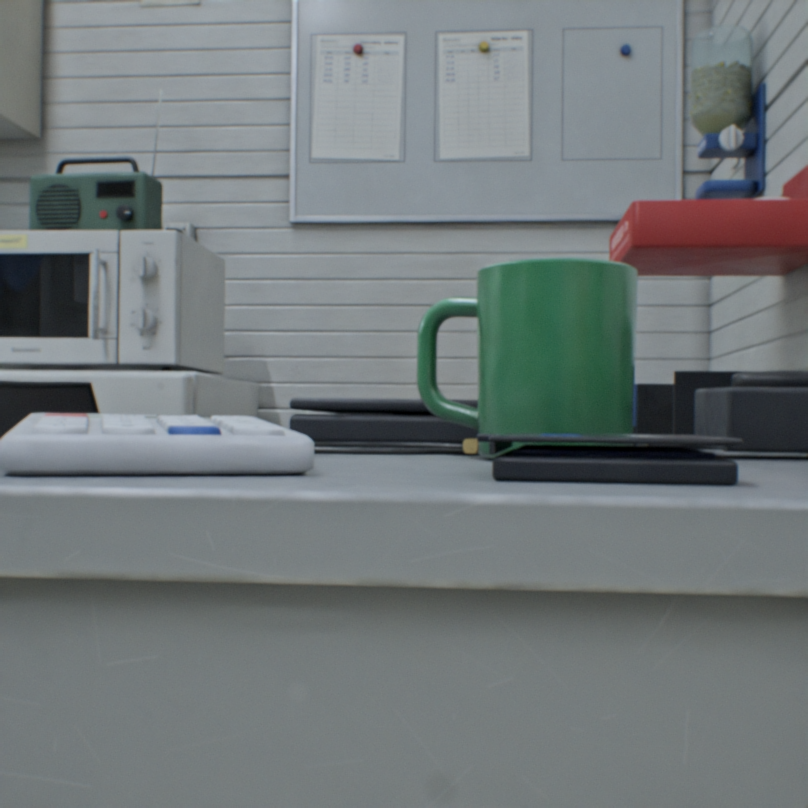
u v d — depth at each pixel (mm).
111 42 2522
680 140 2380
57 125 2531
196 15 2504
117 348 1952
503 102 2419
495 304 490
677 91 2382
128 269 1947
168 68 2508
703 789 269
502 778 274
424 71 2438
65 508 275
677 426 807
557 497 265
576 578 263
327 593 279
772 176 1858
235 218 2488
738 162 2107
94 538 274
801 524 258
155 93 2510
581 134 2403
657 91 2389
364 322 2457
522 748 273
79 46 2529
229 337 2485
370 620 277
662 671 270
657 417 1055
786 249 1507
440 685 276
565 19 2410
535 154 2412
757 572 259
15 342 1965
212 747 281
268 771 279
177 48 2507
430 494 268
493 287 491
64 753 284
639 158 2391
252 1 2492
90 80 2525
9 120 2377
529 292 477
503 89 2420
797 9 1715
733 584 259
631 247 1520
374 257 2457
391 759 276
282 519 270
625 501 263
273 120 2483
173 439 329
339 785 278
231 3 2497
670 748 270
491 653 274
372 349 2454
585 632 272
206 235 2494
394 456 554
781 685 268
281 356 2475
